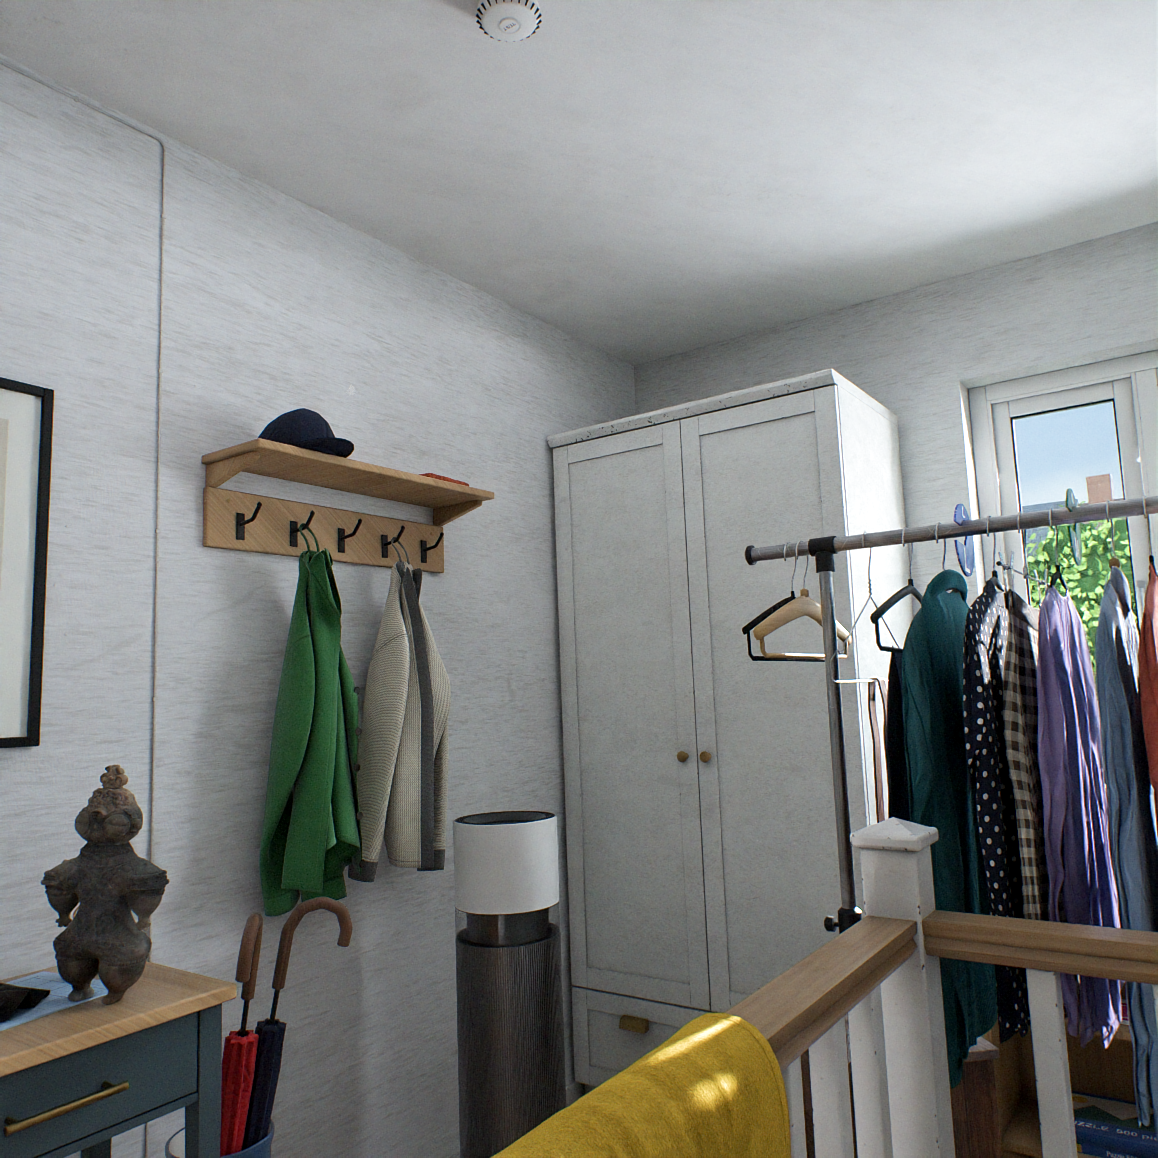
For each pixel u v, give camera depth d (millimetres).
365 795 2178
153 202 1953
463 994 2020
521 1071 1960
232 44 1728
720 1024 743
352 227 2413
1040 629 1203
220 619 1983
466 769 2558
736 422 2623
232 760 1973
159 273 1948
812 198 2360
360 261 2424
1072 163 2244
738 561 2594
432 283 2645
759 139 2095
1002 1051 2433
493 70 1828
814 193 2336
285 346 2197
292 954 2045
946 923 1097
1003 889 1216
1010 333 2753
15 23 1654
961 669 1421
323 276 2316
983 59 1852
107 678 1773
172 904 1833
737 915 2514
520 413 2922
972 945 1083
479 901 2010
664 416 2749
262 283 2161
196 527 1959
